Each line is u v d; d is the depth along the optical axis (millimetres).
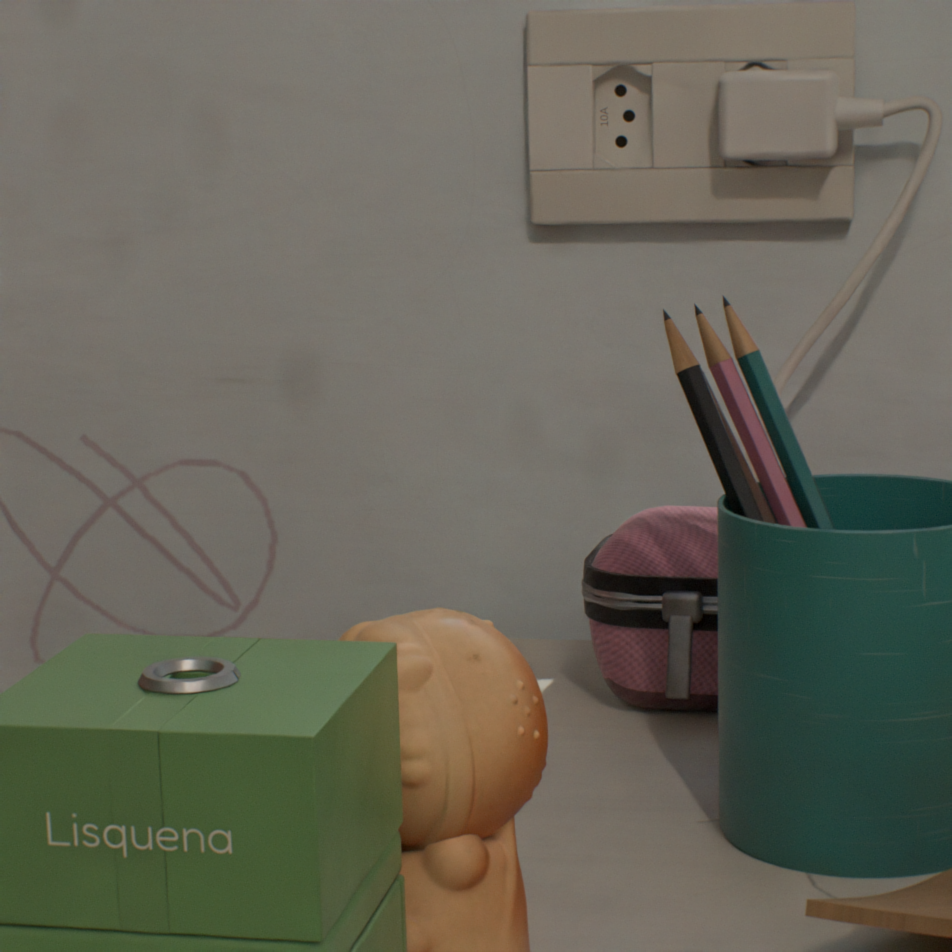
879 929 573
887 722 598
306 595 900
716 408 640
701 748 723
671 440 856
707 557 738
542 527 873
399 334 869
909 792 602
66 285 893
